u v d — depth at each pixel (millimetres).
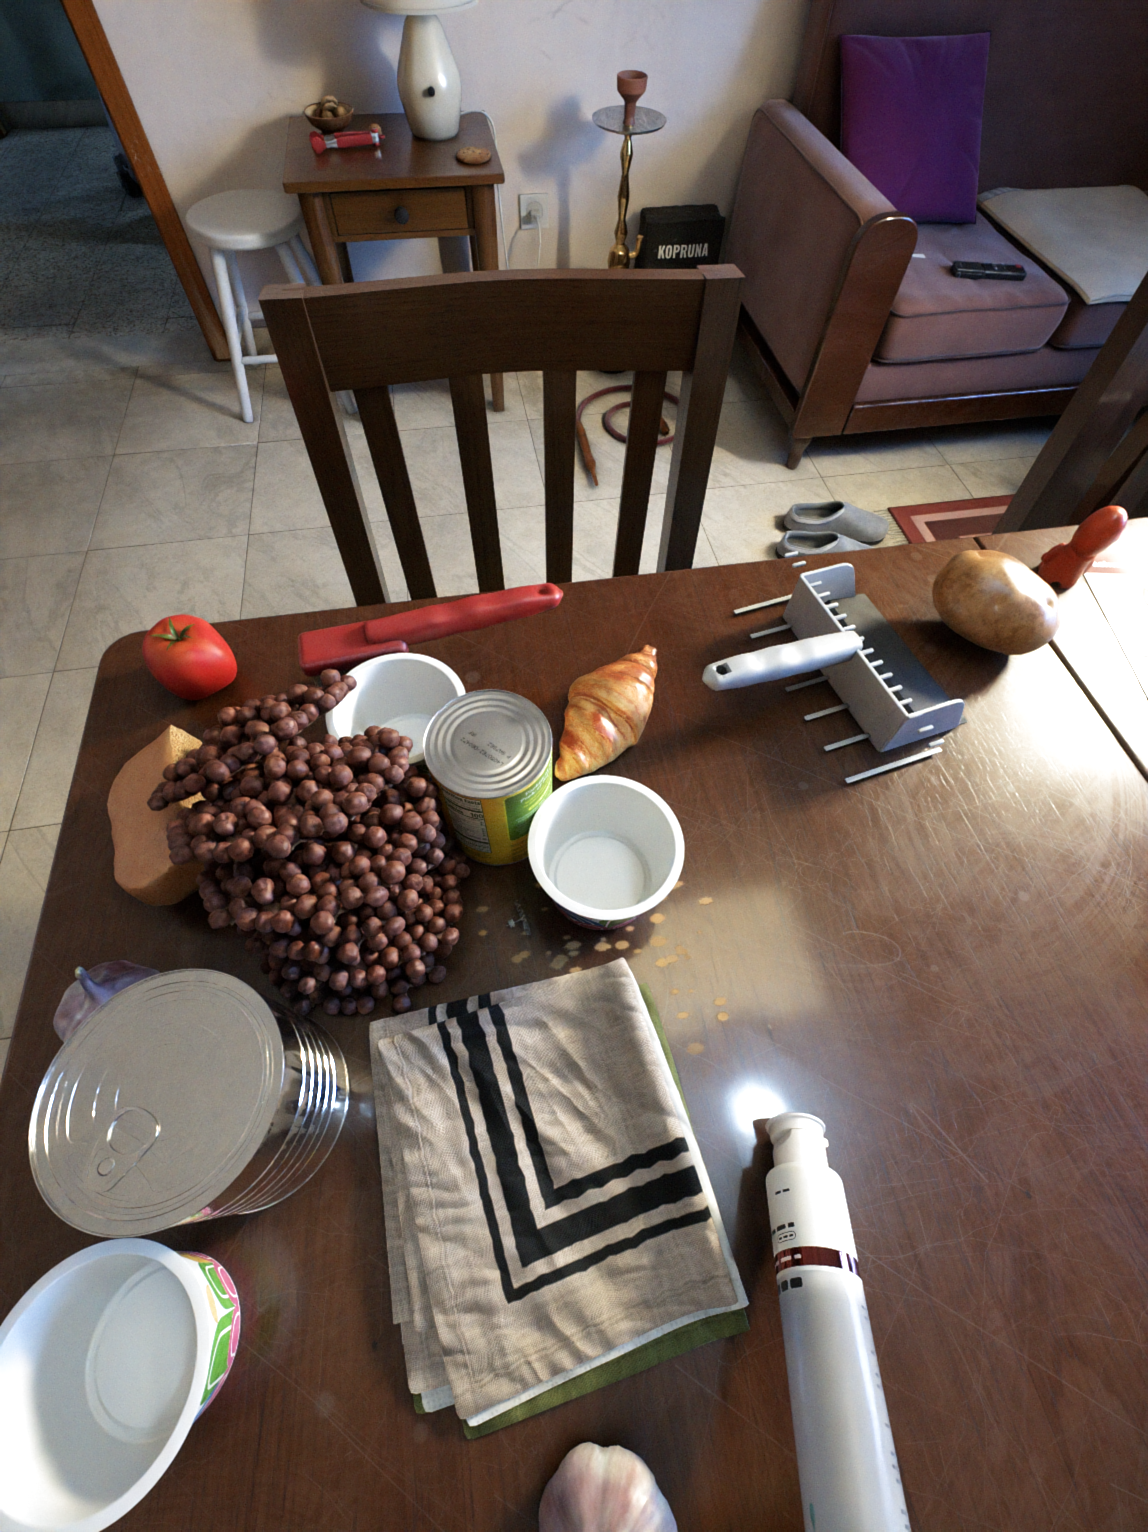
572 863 450
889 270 1444
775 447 1952
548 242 2013
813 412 1712
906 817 477
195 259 1888
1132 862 462
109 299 2312
